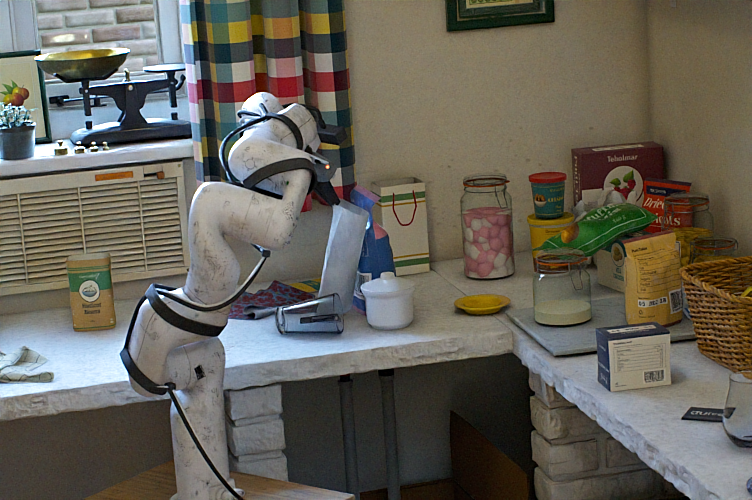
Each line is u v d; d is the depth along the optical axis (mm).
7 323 3987
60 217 4042
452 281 4098
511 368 4386
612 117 4326
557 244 3837
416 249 4170
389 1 4144
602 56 4291
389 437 4063
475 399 4379
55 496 4179
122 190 4066
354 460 4050
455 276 4137
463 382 4364
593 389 3286
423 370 4334
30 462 4150
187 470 3372
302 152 3292
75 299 3863
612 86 4311
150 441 4208
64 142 4185
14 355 3649
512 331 3690
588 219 3882
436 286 4062
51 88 4249
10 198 4007
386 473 4093
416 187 4142
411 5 4158
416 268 4179
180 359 3304
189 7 3928
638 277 3537
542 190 4035
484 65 4227
